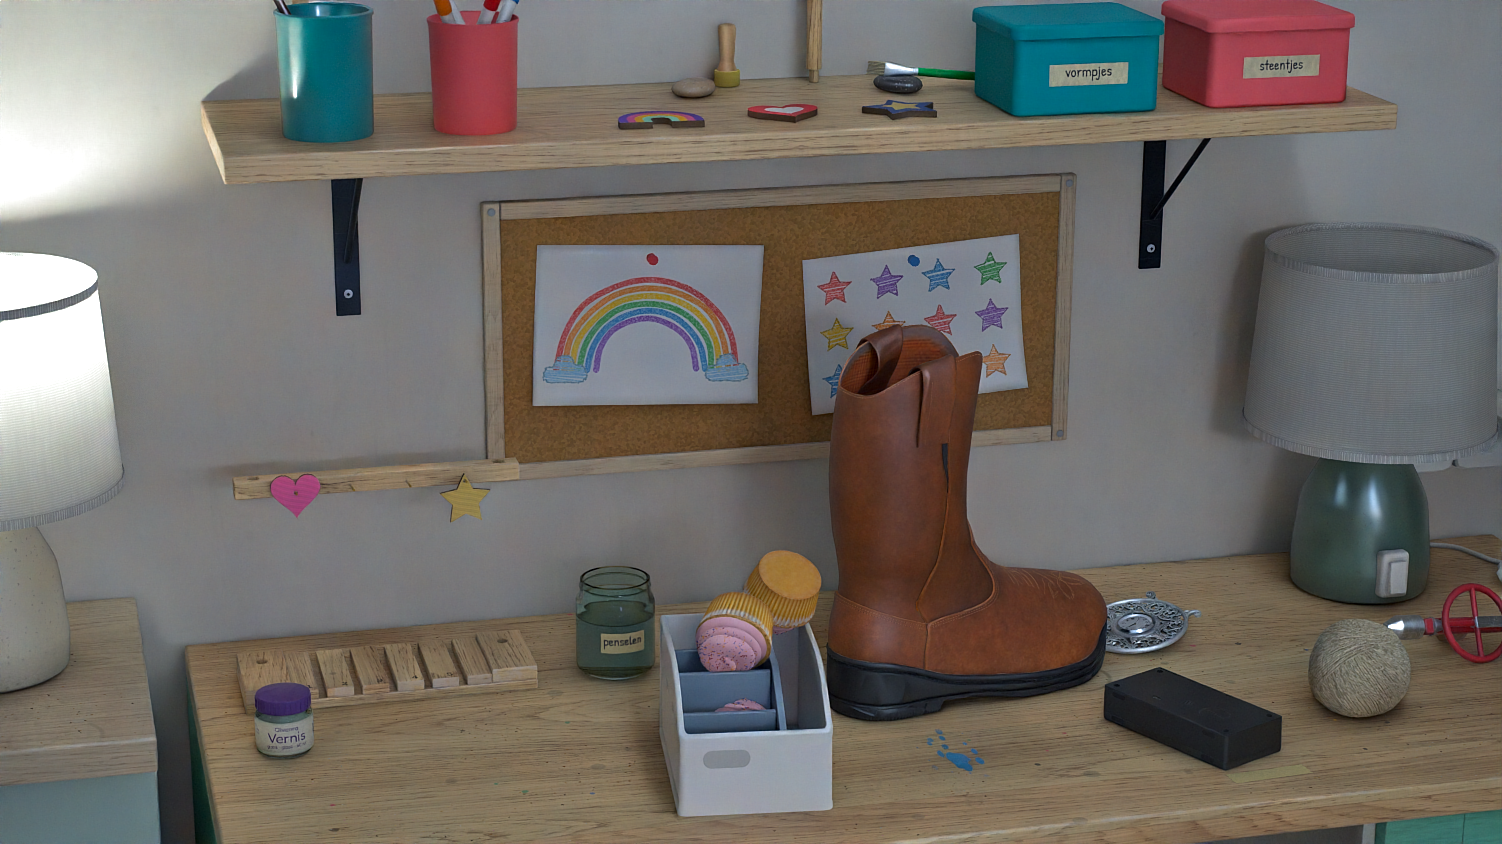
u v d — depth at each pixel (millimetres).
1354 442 2580
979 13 2448
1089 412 2747
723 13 2544
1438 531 2883
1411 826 2319
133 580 2557
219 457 2544
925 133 2358
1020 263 2675
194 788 2566
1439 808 2296
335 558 2598
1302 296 2585
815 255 2622
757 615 2272
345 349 2545
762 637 2268
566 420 2607
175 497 2545
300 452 2562
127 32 2419
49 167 2435
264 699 2314
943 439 2342
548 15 2505
